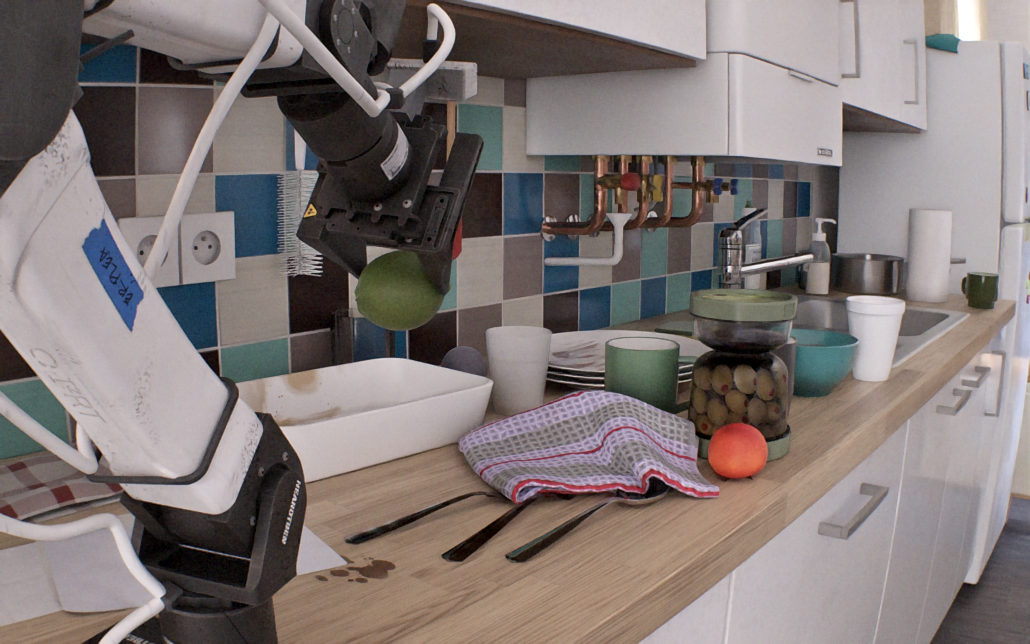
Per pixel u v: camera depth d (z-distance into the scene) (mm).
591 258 1388
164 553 419
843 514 977
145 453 348
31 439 805
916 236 1971
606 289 1598
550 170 1435
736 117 1141
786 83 1252
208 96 935
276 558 403
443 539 656
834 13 1409
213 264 959
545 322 1466
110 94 838
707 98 1163
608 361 939
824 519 918
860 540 1062
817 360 1051
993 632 2007
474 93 632
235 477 382
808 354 1051
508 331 1394
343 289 1126
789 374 960
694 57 1091
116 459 357
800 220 2314
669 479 729
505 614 537
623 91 1248
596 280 1570
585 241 1531
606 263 1370
